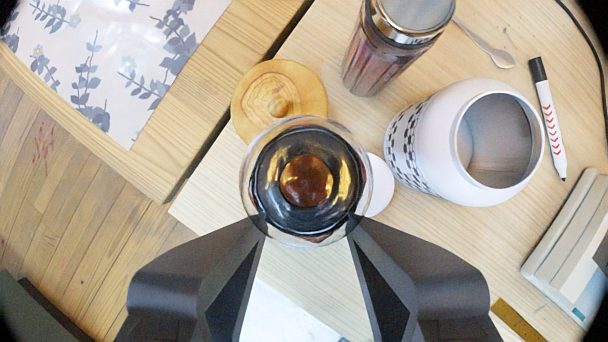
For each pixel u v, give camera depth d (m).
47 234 1.150
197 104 0.343
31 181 1.138
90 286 1.155
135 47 0.341
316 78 0.237
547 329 0.343
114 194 1.122
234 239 0.100
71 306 1.167
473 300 0.066
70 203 1.134
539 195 0.333
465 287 0.067
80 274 1.154
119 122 0.348
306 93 0.237
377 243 0.094
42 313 1.055
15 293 1.023
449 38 0.326
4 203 1.153
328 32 0.331
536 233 0.336
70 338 1.059
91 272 1.150
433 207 0.339
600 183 0.284
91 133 0.351
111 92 0.346
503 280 0.341
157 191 0.352
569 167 0.329
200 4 0.334
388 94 0.333
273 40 0.335
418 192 0.339
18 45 0.348
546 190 0.332
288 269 0.352
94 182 1.123
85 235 1.140
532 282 0.317
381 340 0.093
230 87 0.340
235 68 0.339
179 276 0.072
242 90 0.240
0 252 1.172
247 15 0.334
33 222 1.150
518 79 0.325
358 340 0.354
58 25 0.343
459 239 0.341
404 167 0.279
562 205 0.332
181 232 1.120
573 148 0.327
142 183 0.352
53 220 1.144
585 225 0.277
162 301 0.068
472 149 0.329
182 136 0.346
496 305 0.343
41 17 0.343
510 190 0.211
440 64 0.328
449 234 0.341
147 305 0.068
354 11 0.328
